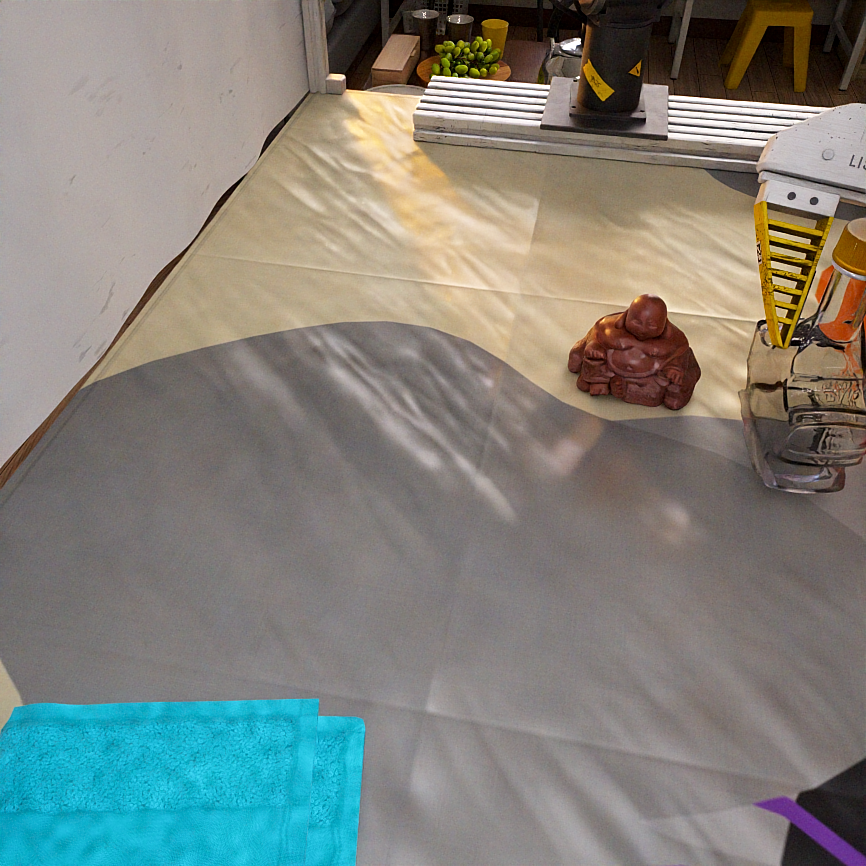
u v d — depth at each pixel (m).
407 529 0.510
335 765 0.400
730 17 3.318
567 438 0.569
